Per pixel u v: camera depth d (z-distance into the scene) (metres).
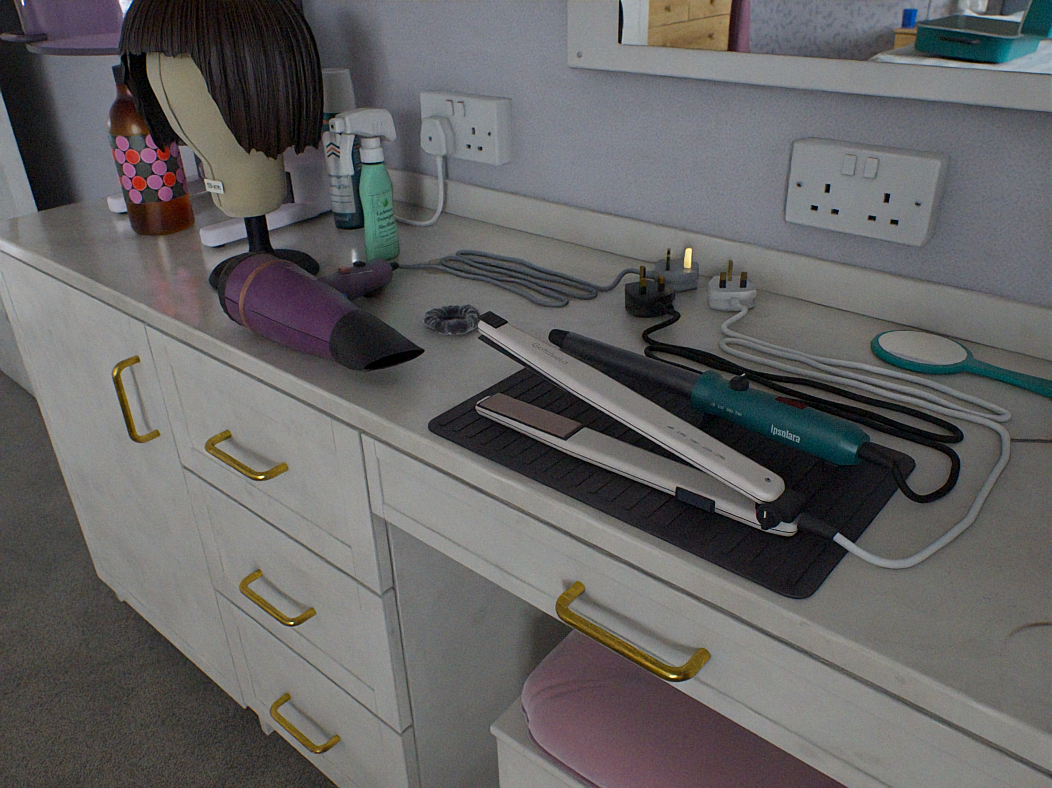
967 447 0.688
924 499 0.617
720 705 0.604
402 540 0.881
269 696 1.246
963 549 0.578
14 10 2.031
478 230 1.212
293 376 0.831
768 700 0.575
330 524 0.904
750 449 0.686
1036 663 0.489
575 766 0.819
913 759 0.513
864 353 0.840
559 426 0.695
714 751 0.786
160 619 1.468
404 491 0.780
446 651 1.002
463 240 1.175
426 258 1.115
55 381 1.344
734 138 0.951
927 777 0.511
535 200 1.163
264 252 0.902
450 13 1.152
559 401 0.766
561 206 1.137
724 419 0.730
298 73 0.925
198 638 1.366
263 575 1.082
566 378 0.653
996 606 0.530
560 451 0.693
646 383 0.748
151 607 1.476
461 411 0.752
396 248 1.119
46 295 1.217
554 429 0.691
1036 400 0.750
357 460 0.809
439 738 1.047
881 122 0.843
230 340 0.907
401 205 1.332
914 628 0.515
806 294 0.952
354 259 1.120
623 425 0.726
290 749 1.356
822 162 0.862
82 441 1.371
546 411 0.717
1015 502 0.622
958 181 0.818
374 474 0.798
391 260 1.112
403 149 1.317
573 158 1.109
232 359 0.898
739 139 0.948
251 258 0.883
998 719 0.460
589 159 1.093
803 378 0.786
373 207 1.072
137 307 1.010
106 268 1.115
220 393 0.959
